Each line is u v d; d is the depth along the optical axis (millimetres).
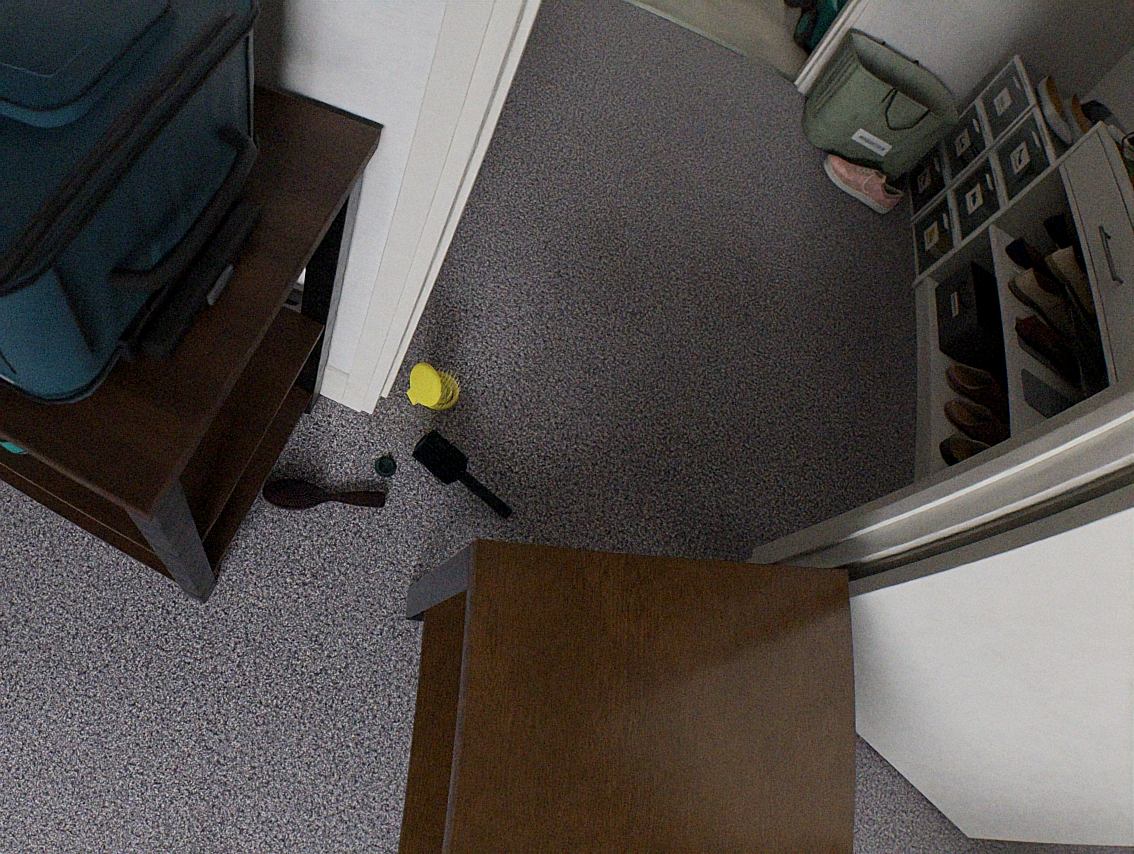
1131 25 976
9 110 462
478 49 595
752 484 1318
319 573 1261
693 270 1554
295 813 1079
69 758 1116
